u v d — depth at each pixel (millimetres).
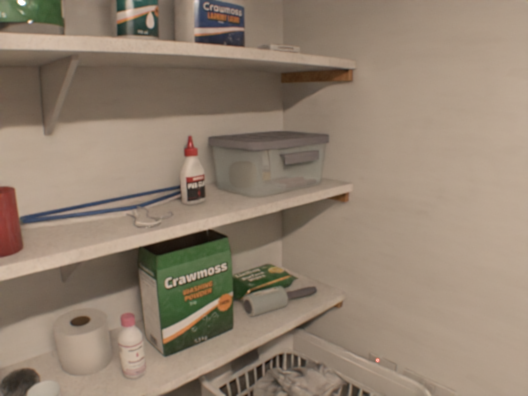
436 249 920
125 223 734
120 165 904
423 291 960
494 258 820
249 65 917
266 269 1180
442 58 840
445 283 914
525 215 761
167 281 816
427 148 902
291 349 1235
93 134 849
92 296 903
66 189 828
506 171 778
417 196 939
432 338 956
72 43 549
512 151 763
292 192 970
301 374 1053
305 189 1000
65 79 636
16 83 727
